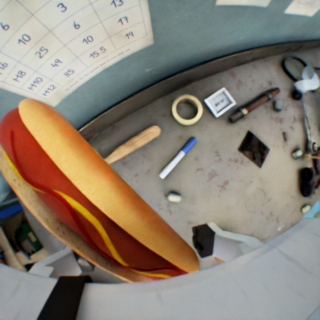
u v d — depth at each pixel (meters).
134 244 0.059
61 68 0.142
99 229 0.052
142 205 0.064
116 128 0.383
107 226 0.055
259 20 0.181
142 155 0.385
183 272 0.070
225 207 0.387
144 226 0.058
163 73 0.311
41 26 0.069
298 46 0.298
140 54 0.208
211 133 0.378
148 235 0.058
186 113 0.377
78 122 0.319
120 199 0.055
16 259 0.354
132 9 0.109
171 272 0.066
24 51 0.079
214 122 0.376
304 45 0.293
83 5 0.075
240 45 0.290
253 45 0.305
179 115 0.378
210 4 0.130
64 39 0.103
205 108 0.375
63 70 0.148
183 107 0.377
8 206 0.508
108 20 0.111
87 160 0.052
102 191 0.051
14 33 0.052
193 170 0.384
